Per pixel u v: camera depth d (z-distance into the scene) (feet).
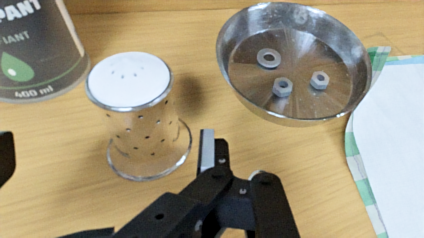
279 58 0.976
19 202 0.586
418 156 0.943
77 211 0.604
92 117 0.730
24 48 0.608
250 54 0.968
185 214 0.282
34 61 0.639
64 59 0.698
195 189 0.340
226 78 0.768
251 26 1.009
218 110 0.847
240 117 0.854
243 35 0.993
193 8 1.062
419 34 1.434
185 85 0.866
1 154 0.382
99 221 0.605
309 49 1.070
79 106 0.737
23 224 0.567
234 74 0.897
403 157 0.922
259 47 1.001
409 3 1.602
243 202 0.363
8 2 0.538
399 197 0.830
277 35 1.066
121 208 0.630
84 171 0.653
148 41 0.925
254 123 0.856
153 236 0.253
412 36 1.403
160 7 1.004
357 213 0.779
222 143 0.477
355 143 0.907
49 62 0.667
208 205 0.324
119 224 0.612
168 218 0.274
